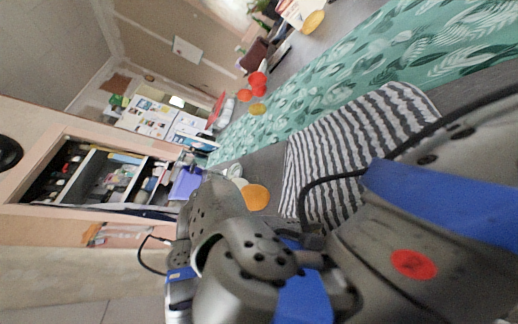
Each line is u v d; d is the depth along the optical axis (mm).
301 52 521
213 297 70
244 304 62
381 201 77
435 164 69
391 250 65
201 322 73
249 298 63
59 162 1888
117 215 1425
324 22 475
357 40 326
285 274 74
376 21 304
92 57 2210
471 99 158
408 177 68
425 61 205
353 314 63
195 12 1845
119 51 2515
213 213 128
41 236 1199
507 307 53
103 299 1298
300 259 85
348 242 79
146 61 2631
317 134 267
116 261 1371
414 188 64
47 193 1426
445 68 185
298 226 159
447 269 55
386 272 63
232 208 134
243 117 749
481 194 50
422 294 57
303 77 443
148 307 1273
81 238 1299
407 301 58
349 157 205
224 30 1991
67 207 1304
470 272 53
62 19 1660
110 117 2052
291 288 69
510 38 153
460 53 179
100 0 1864
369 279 65
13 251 1120
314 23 489
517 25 152
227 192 151
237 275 71
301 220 103
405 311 57
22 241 1151
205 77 2787
